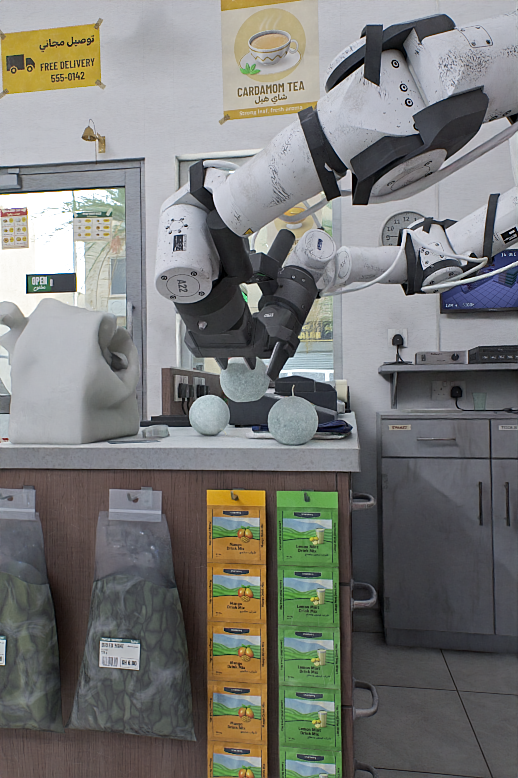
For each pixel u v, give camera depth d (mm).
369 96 554
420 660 2227
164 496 927
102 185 3020
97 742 939
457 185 2720
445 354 2489
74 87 3013
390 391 2756
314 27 2827
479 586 2260
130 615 850
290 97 2842
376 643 2376
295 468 889
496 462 2254
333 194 613
